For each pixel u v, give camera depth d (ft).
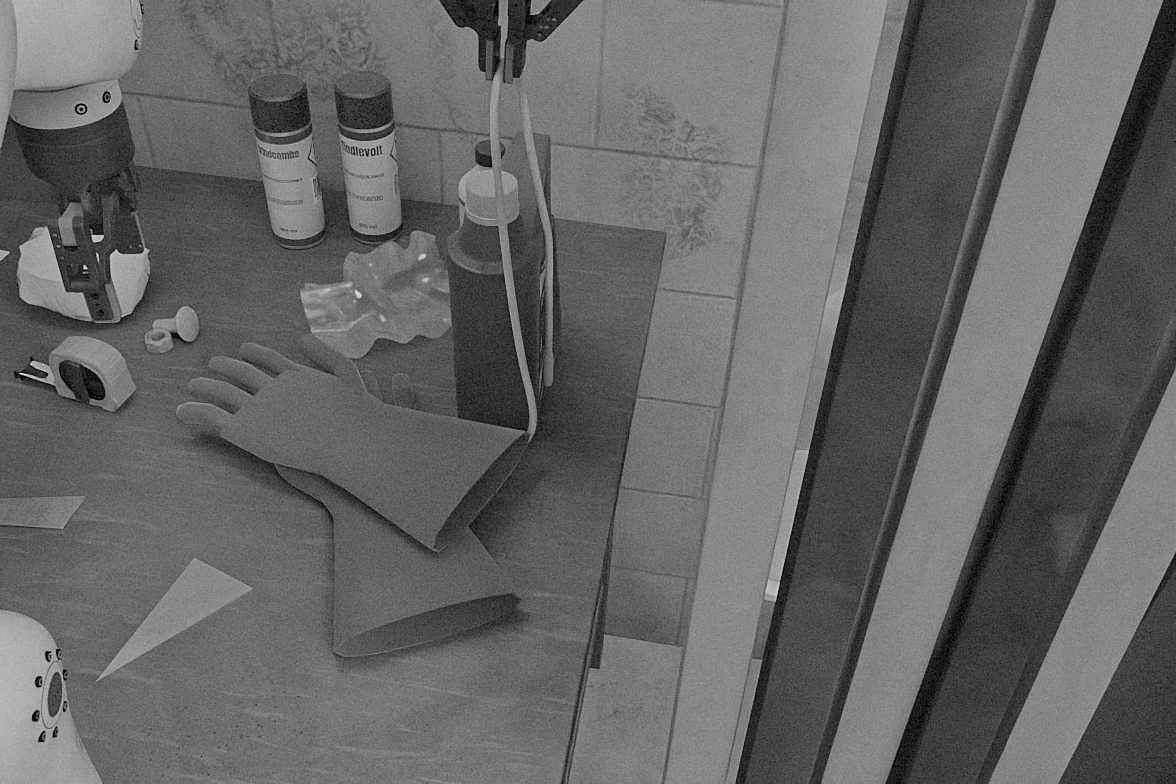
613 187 4.517
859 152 4.229
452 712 2.865
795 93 1.499
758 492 1.885
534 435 3.646
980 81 1.433
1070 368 1.635
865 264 1.600
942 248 1.565
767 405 1.784
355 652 2.954
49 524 3.275
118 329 3.972
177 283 4.188
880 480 1.799
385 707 2.869
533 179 3.125
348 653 2.944
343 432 3.375
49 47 1.853
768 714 2.140
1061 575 1.848
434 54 4.254
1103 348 1.610
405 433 3.346
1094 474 1.728
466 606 3.104
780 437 1.815
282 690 2.895
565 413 3.731
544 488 3.469
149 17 4.353
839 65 1.469
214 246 4.378
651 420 5.357
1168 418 1.681
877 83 4.034
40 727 1.830
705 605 2.050
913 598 1.960
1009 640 1.941
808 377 1.746
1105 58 1.411
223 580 3.147
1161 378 1.673
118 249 2.975
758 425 1.809
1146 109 1.440
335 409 3.455
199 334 3.968
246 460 3.511
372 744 2.789
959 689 2.024
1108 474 1.820
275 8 4.237
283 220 4.287
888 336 1.655
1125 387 1.638
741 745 6.083
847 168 1.545
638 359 3.958
